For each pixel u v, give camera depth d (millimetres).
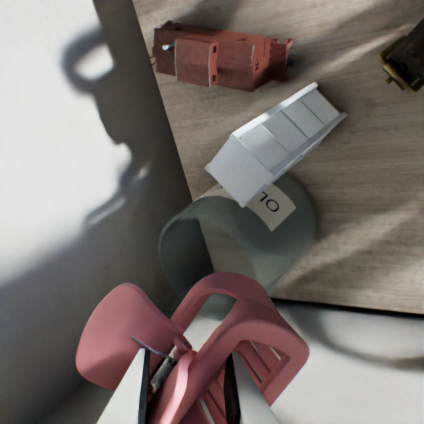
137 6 451
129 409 164
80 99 485
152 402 184
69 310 474
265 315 195
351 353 422
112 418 160
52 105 462
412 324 434
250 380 182
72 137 478
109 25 513
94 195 497
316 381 403
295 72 396
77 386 480
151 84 558
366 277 438
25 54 441
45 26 457
